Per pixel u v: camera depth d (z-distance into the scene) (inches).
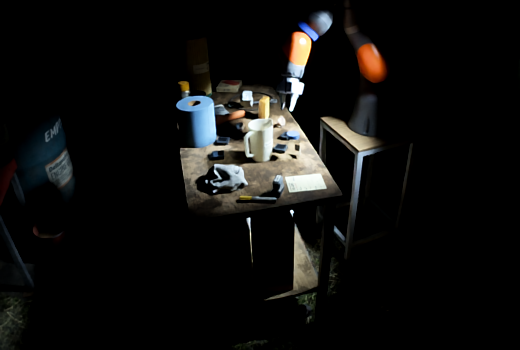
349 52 226.74
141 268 100.50
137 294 93.76
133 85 197.10
